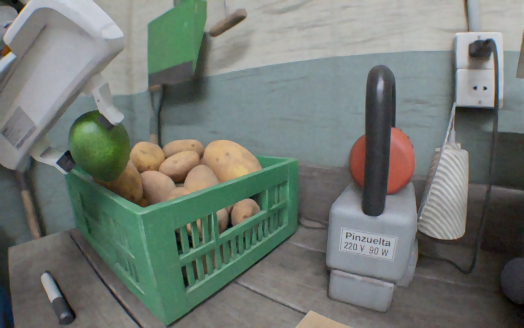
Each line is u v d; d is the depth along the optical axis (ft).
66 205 2.656
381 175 0.730
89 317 0.760
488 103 0.955
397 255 0.743
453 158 0.804
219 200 0.942
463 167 0.794
